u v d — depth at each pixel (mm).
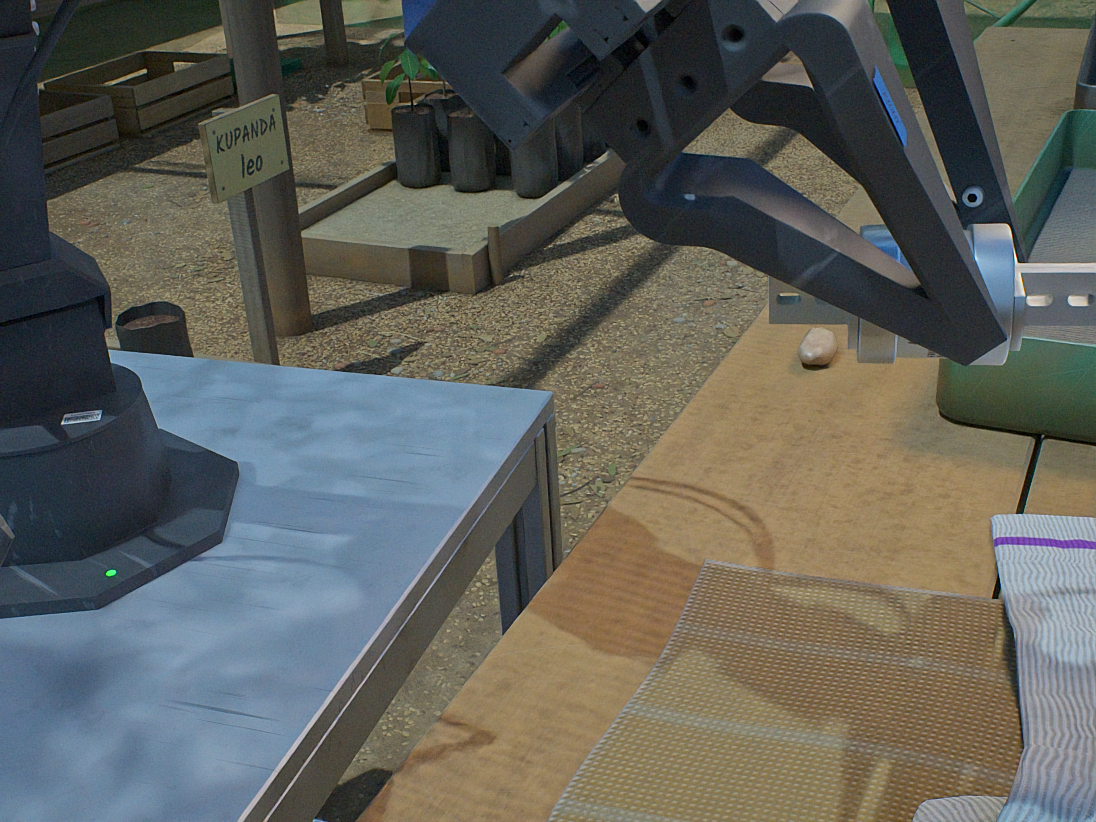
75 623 718
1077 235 825
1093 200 883
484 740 446
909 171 228
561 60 220
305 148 3937
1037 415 607
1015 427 615
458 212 3141
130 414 769
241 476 857
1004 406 612
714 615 500
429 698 1602
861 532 550
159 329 2087
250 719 637
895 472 593
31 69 529
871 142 224
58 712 650
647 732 442
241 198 2214
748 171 249
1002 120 1108
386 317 2706
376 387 968
